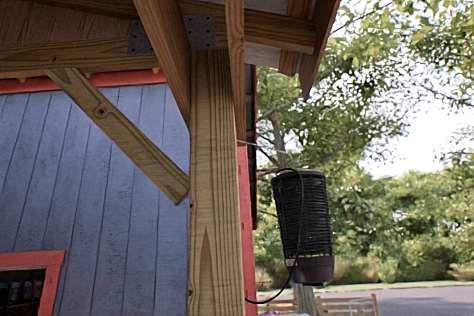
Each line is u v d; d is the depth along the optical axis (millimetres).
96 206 2180
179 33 867
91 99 1076
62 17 1313
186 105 968
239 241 802
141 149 984
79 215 2157
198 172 888
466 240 32316
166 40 698
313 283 986
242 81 860
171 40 752
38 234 2112
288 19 1192
